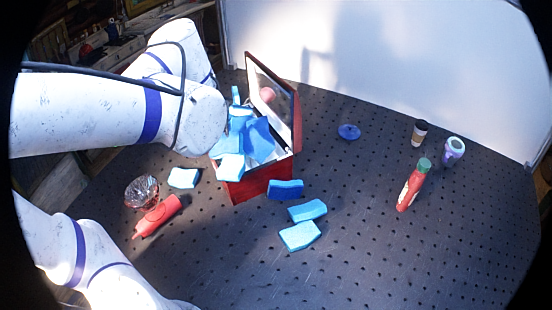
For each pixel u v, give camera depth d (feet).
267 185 2.613
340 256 2.113
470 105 2.874
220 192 2.666
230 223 2.392
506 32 1.898
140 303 0.967
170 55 1.308
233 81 4.354
